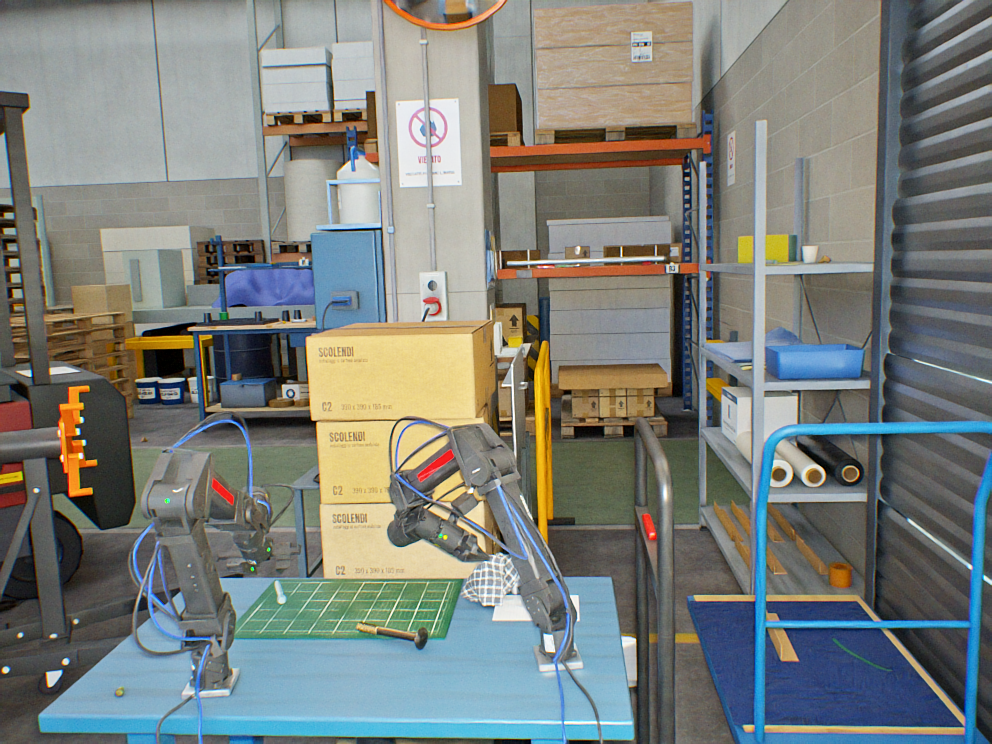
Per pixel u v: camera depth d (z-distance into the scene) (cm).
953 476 226.9
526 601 148.2
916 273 251.8
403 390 190.6
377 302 318.5
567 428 622.8
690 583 342.1
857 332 321.3
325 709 136.1
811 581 310.2
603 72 605.3
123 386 765.6
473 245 315.0
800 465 299.4
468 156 310.6
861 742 199.3
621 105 608.5
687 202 702.6
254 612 174.8
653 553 148.6
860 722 205.5
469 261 316.0
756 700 200.0
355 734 133.5
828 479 303.8
